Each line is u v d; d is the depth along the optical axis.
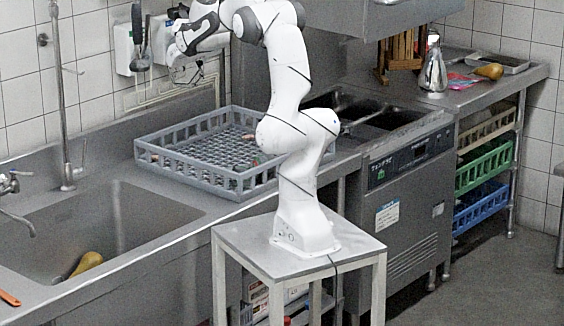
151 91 3.951
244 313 3.772
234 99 4.262
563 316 4.461
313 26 3.893
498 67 4.690
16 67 3.467
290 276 3.024
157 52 3.877
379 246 3.176
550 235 5.152
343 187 3.938
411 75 4.807
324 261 3.089
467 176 4.696
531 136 5.072
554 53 4.875
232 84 4.245
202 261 3.369
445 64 4.910
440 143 4.304
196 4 3.464
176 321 3.343
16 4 3.410
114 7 3.719
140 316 3.212
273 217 3.361
